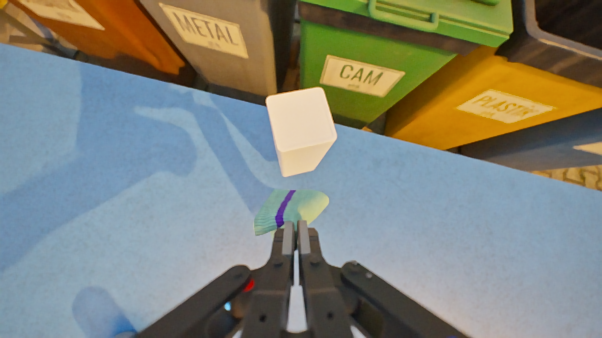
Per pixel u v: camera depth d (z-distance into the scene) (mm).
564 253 484
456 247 464
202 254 415
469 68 613
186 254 413
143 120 461
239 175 455
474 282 451
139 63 912
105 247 402
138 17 747
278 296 69
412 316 67
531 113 693
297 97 239
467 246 467
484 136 924
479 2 411
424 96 853
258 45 660
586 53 436
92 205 415
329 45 561
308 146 228
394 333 69
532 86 580
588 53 436
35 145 429
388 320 70
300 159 285
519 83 582
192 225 425
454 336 61
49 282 381
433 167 500
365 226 456
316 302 67
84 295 382
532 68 523
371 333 79
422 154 505
